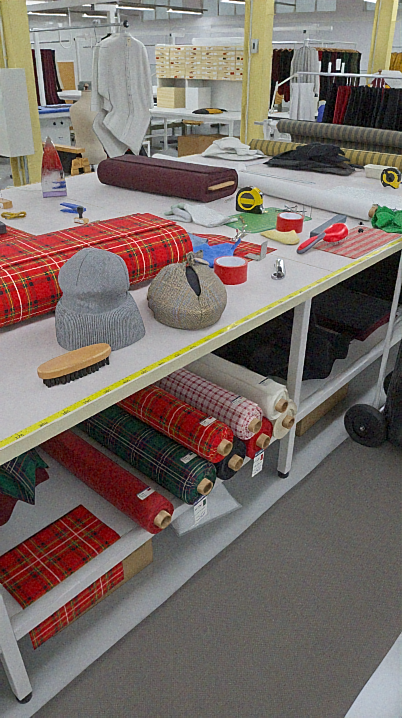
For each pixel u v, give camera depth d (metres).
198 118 7.666
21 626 1.253
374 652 1.495
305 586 1.692
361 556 1.795
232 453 1.651
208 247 1.798
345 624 1.574
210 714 1.349
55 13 16.960
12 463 1.509
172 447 1.616
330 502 2.016
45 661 1.473
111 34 4.357
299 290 1.516
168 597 1.663
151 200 2.434
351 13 14.309
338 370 2.293
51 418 0.981
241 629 1.562
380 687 1.411
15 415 0.989
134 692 1.397
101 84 4.326
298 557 1.793
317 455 2.263
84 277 1.139
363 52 14.507
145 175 2.483
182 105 8.568
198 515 1.619
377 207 2.115
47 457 1.790
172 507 1.517
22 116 4.097
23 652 1.495
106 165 2.620
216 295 1.278
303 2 15.196
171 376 1.799
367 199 2.488
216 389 1.714
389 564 1.764
